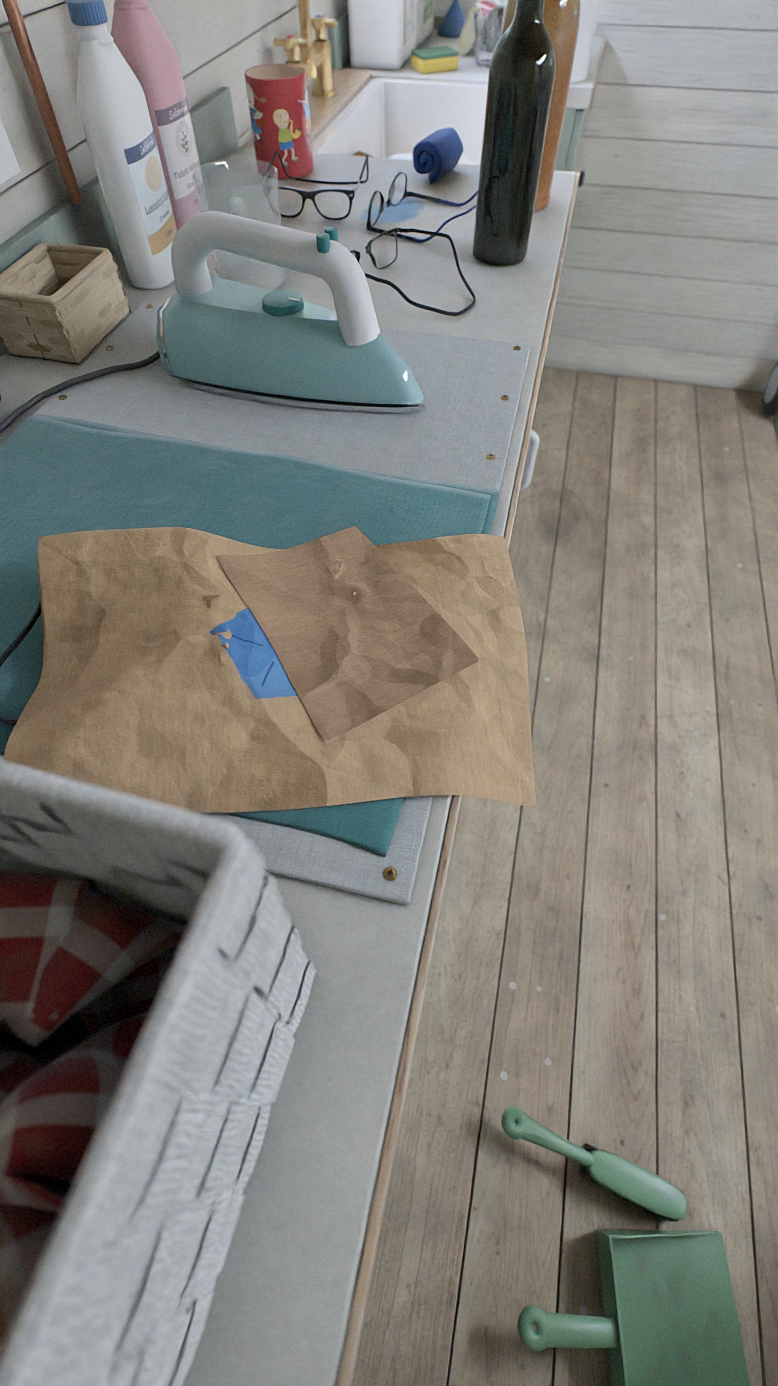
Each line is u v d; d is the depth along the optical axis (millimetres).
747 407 2286
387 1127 311
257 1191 296
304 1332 269
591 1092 1095
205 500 571
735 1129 1064
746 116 1778
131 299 811
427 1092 1096
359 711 435
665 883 1301
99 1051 257
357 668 457
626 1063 1119
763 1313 936
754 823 1375
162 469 596
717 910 1269
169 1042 157
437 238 914
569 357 2405
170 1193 187
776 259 2019
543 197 954
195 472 593
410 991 345
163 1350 217
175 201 839
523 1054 1128
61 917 264
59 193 790
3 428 644
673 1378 897
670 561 1838
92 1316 150
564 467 2094
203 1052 189
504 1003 1175
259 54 1190
